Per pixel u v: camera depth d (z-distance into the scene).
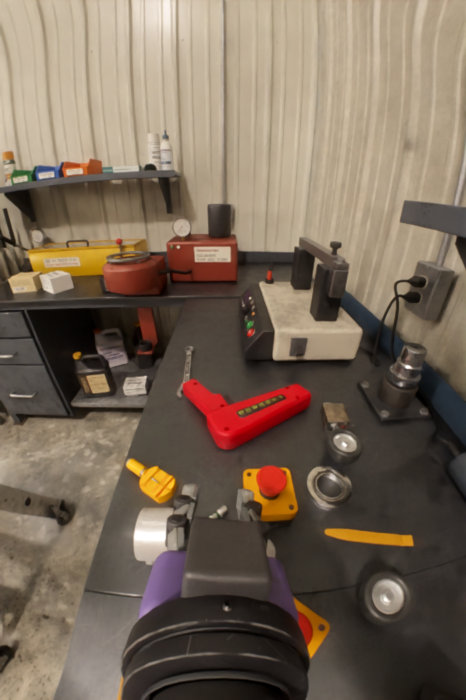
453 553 0.275
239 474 0.402
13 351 1.226
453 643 0.179
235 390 0.579
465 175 0.411
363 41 0.675
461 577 0.243
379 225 0.796
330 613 0.238
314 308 0.654
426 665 0.169
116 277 0.886
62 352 1.418
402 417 0.489
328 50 0.944
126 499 0.359
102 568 0.276
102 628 0.217
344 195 1.037
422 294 0.544
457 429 0.453
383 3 0.504
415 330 0.629
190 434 0.470
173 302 1.139
